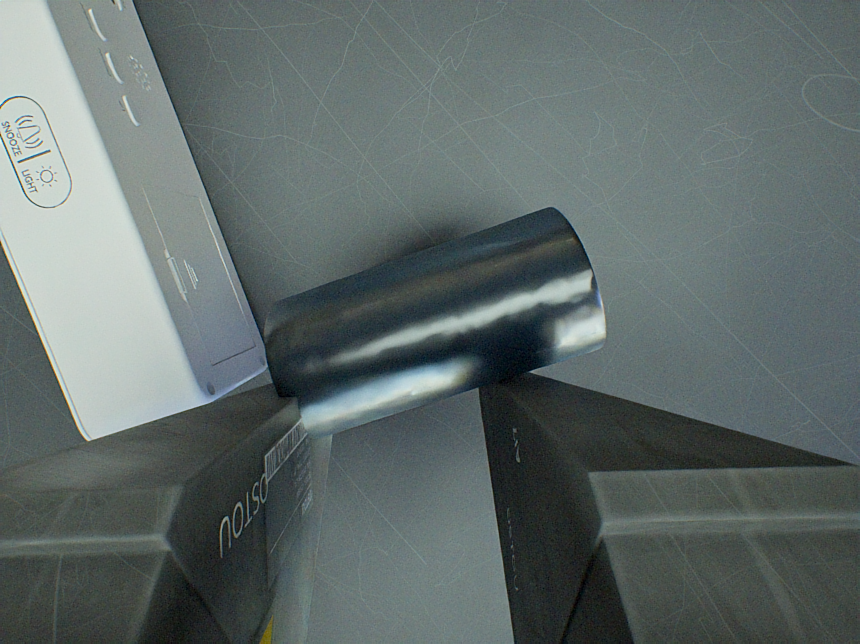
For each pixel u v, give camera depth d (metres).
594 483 0.051
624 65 0.194
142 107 0.177
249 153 0.204
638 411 0.078
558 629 0.066
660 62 0.194
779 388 0.202
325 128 0.202
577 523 0.056
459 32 0.196
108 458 0.063
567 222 0.100
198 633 0.056
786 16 0.190
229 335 0.182
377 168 0.202
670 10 0.192
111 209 0.146
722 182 0.196
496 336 0.098
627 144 0.197
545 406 0.084
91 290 0.148
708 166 0.196
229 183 0.206
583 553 0.054
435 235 0.203
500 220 0.202
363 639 0.220
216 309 0.179
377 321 0.099
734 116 0.194
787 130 0.194
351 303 0.102
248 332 0.198
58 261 0.148
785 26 0.191
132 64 0.181
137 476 0.055
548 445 0.067
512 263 0.098
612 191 0.199
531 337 0.099
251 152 0.204
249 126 0.203
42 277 0.148
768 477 0.051
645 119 0.196
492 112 0.198
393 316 0.098
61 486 0.053
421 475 0.212
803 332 0.200
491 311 0.097
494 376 0.105
